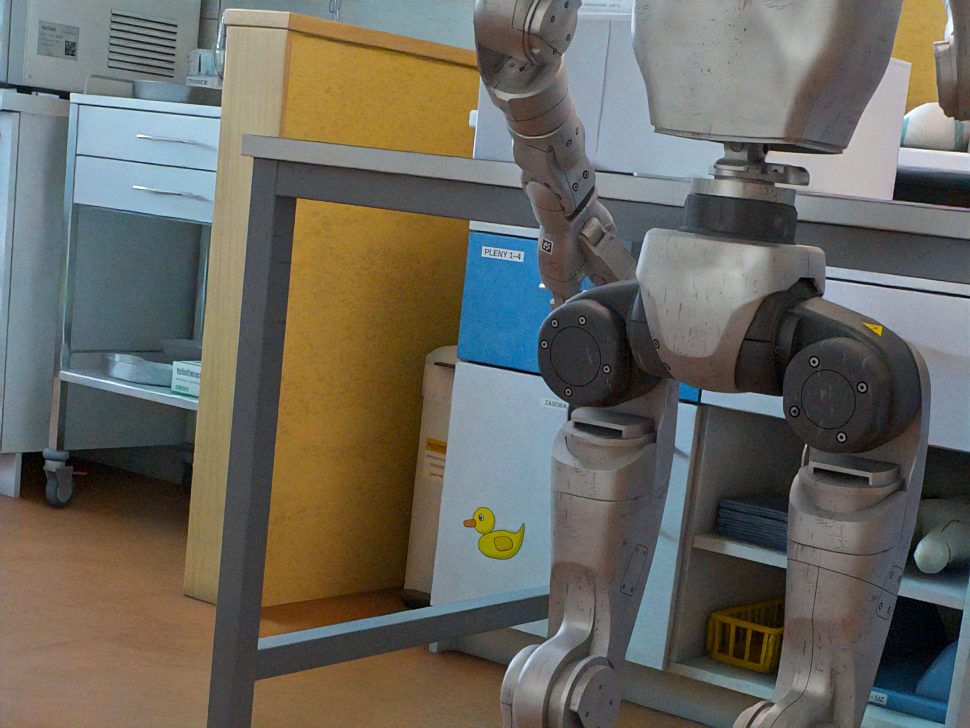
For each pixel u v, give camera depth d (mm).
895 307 2671
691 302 1500
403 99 3463
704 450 2904
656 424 1650
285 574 3486
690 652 3005
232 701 2243
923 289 2644
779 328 1489
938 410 2648
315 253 3366
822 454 1552
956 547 2798
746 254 1475
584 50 1976
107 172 3923
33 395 4198
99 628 3166
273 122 3220
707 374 1517
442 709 2921
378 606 3566
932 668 2830
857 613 1524
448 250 3659
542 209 1684
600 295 1591
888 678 2917
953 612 3437
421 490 3531
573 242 1721
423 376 3545
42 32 4040
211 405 3377
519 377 3075
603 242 1736
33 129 4044
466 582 3184
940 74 1453
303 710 2828
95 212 4226
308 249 3349
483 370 3117
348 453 3553
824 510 1520
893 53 3414
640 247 2777
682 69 1478
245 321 2164
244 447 2186
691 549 2938
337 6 4179
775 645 3160
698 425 2896
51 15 4050
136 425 4459
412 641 2516
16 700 2711
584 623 1680
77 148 3970
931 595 2707
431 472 3499
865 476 1509
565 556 1666
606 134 1969
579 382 1597
